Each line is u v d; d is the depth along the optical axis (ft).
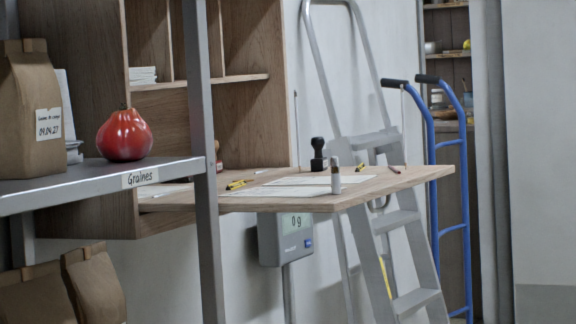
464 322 19.140
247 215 11.287
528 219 17.905
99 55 8.247
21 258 8.313
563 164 17.609
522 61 17.700
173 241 10.188
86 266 7.580
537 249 17.896
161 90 10.012
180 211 8.183
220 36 9.552
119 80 8.202
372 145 12.490
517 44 17.704
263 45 10.247
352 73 13.356
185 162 7.433
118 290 7.744
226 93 10.438
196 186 7.691
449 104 24.655
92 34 8.253
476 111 18.395
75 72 8.341
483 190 18.478
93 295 7.474
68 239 8.957
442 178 19.322
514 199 17.961
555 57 17.497
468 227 14.524
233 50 10.368
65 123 7.548
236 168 10.412
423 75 14.548
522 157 17.846
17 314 6.835
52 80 6.960
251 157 10.402
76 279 7.415
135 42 9.027
